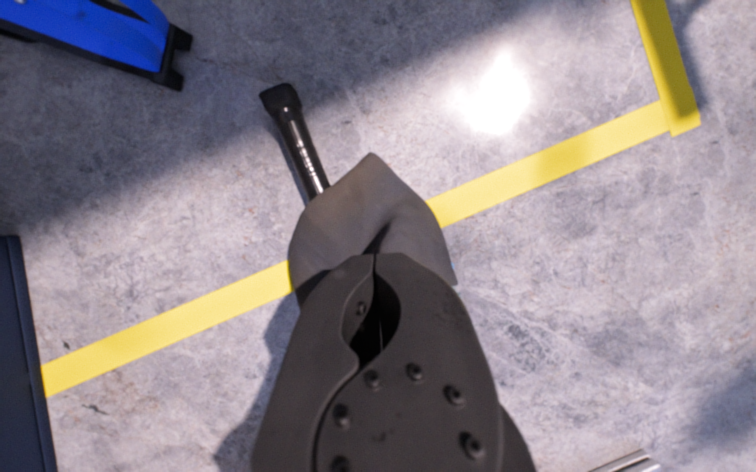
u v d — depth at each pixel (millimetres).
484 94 275
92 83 260
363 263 148
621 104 281
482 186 284
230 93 266
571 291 300
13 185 266
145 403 293
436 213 285
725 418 323
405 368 86
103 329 284
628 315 305
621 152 286
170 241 277
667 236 297
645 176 290
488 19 268
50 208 270
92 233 274
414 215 250
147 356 288
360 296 129
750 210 298
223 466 304
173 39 246
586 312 303
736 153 291
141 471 301
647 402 317
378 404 77
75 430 293
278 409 77
